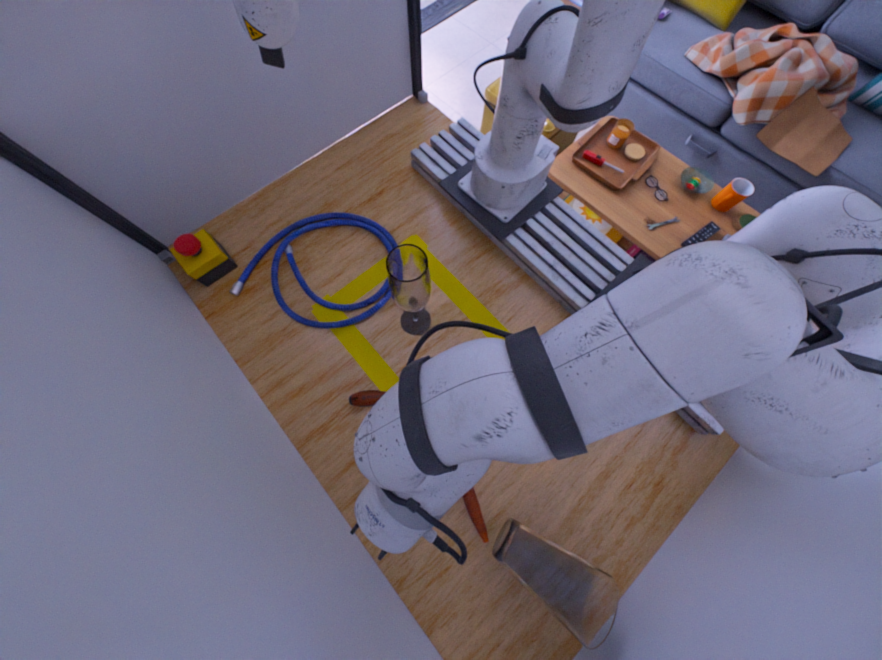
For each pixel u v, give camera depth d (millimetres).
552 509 494
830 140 1287
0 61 353
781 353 143
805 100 1268
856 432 182
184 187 574
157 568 203
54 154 434
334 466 511
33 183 410
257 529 307
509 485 504
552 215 619
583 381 181
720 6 1450
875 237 268
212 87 496
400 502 269
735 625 331
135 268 488
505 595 460
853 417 183
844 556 310
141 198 541
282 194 674
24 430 194
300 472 472
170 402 331
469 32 2164
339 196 673
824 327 191
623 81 326
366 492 315
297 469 471
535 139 491
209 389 418
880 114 1335
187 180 569
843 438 184
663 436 529
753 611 329
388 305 598
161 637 178
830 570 309
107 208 506
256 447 415
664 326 157
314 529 393
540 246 593
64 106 408
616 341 171
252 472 367
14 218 328
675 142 1625
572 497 500
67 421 221
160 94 461
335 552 397
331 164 700
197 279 578
